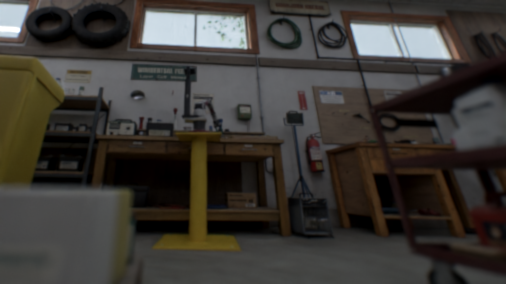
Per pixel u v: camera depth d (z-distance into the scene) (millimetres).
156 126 2613
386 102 1212
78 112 3088
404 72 3660
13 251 437
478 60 3860
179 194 2786
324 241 1968
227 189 2844
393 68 3654
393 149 2554
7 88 1594
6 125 1500
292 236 2162
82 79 3265
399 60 3744
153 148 2354
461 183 3079
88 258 450
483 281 1131
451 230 2327
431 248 976
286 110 3302
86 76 3286
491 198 1063
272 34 3788
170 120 3133
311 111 3322
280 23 3881
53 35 3322
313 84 3490
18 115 1568
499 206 991
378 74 3638
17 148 1619
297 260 1420
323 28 3800
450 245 971
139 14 3733
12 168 1617
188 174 2880
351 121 3285
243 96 3338
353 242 1952
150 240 1914
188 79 2345
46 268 430
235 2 3991
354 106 3377
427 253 990
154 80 3335
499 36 4027
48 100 2021
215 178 2884
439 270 974
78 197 480
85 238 456
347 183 2752
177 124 3119
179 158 2676
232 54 3591
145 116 3130
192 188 1982
